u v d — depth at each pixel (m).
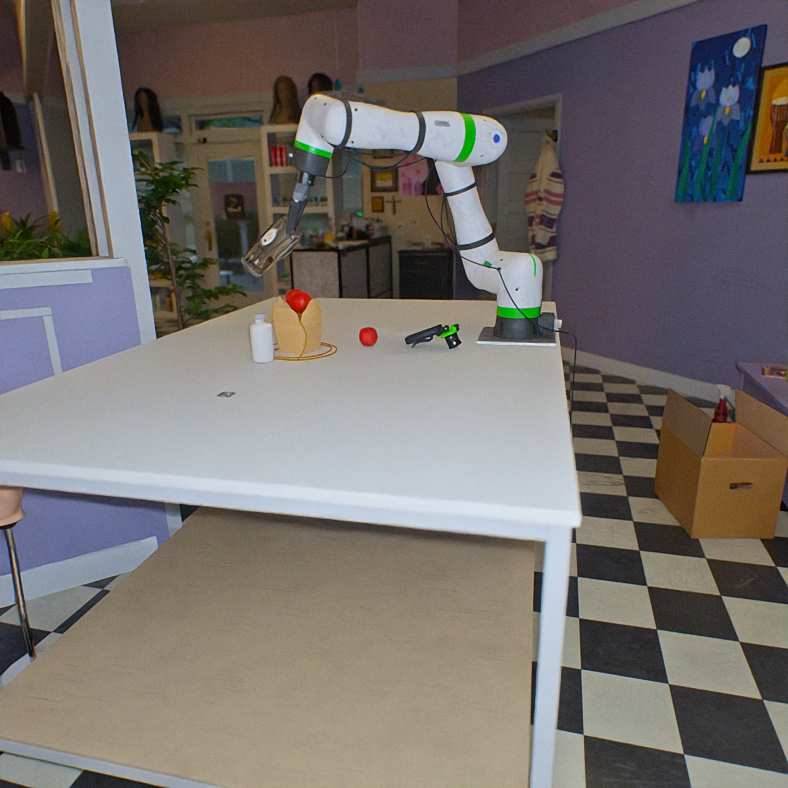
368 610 1.684
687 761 1.470
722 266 3.867
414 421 1.205
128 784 1.441
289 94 6.462
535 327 1.867
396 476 0.963
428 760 1.226
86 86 1.881
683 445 2.492
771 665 1.765
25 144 6.906
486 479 0.946
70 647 1.565
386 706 1.361
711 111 3.732
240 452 1.070
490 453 1.044
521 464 0.997
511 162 5.682
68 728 1.320
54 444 1.125
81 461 1.046
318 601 1.726
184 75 7.151
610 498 2.771
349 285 5.206
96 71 1.864
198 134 7.318
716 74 3.669
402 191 6.259
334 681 1.435
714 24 3.664
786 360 3.623
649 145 4.171
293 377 1.532
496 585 1.782
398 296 6.598
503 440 1.099
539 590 2.127
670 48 3.928
